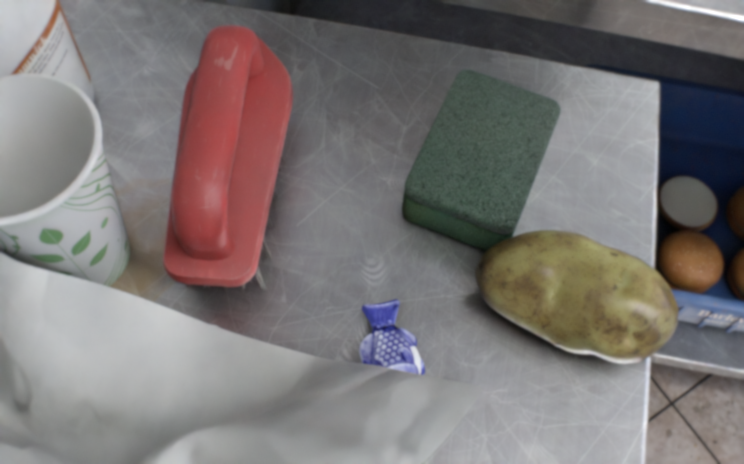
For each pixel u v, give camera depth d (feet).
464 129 1.446
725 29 1.782
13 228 1.076
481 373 1.343
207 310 1.380
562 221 1.485
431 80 1.629
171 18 1.686
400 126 1.573
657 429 4.294
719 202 4.199
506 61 1.659
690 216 4.075
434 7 4.787
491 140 1.437
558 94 1.623
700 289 3.838
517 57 1.665
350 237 1.455
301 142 1.548
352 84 1.617
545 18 1.875
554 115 1.468
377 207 1.486
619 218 1.492
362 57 1.651
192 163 1.196
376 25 4.705
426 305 1.398
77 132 1.247
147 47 1.647
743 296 3.877
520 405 1.320
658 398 4.377
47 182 1.354
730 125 4.241
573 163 1.546
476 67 1.648
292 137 1.552
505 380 1.339
